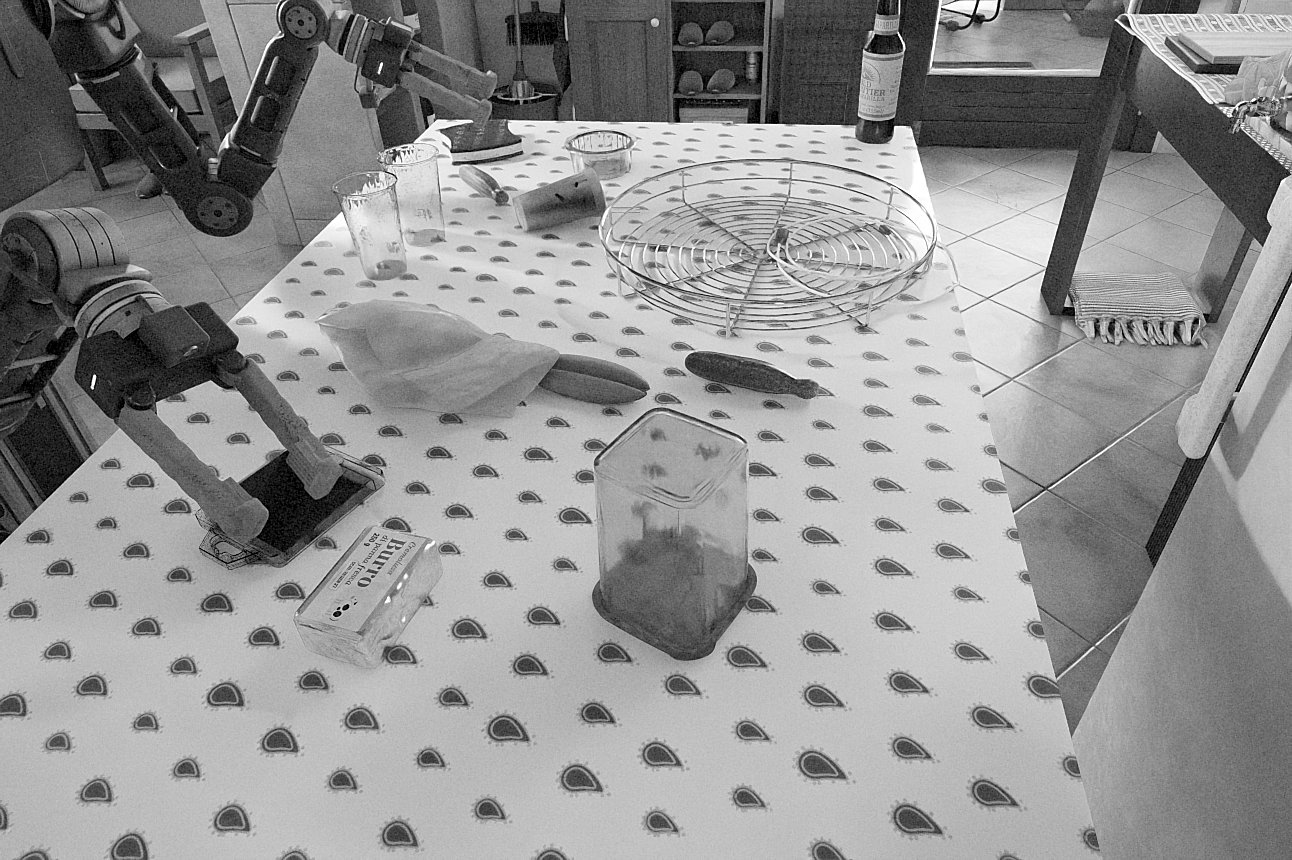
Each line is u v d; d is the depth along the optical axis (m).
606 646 0.606
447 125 1.513
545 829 0.503
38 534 0.718
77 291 0.608
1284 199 0.692
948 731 0.543
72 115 1.017
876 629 0.609
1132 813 0.987
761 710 0.561
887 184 1.109
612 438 0.792
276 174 2.870
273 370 0.905
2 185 0.913
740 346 0.909
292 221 2.974
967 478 0.731
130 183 3.575
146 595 0.659
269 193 2.919
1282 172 1.365
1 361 0.665
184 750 0.552
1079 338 2.377
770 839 0.493
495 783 0.527
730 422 0.805
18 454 1.180
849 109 3.209
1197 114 1.671
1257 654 0.763
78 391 2.349
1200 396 0.801
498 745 0.547
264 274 2.865
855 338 0.913
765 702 0.565
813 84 3.164
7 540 0.713
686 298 0.994
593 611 0.631
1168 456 1.971
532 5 3.420
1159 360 2.278
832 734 0.545
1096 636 1.581
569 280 1.039
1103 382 2.209
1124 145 3.427
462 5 3.369
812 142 1.381
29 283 0.599
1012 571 0.647
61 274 0.613
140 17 3.507
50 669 0.607
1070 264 2.376
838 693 0.569
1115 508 1.844
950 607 0.622
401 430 0.814
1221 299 2.368
